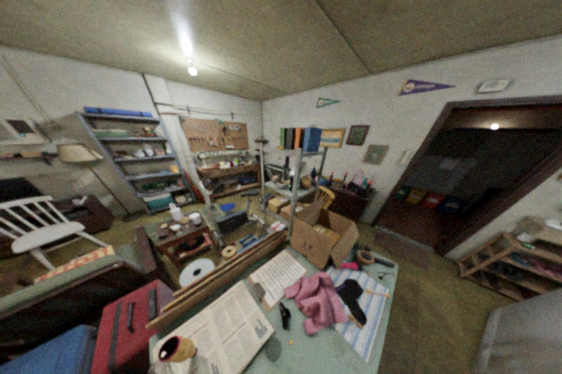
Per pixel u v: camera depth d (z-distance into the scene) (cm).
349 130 191.8
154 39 104.6
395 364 81.8
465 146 239.9
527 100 92.4
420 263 154.7
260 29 92.6
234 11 78.6
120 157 174.1
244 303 58.7
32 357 48.7
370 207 210.6
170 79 188.5
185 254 137.3
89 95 149.8
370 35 93.4
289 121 265.9
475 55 101.2
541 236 95.5
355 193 180.6
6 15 75.9
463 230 145.3
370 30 88.9
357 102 172.1
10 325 52.7
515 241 111.1
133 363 52.5
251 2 72.6
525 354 65.3
